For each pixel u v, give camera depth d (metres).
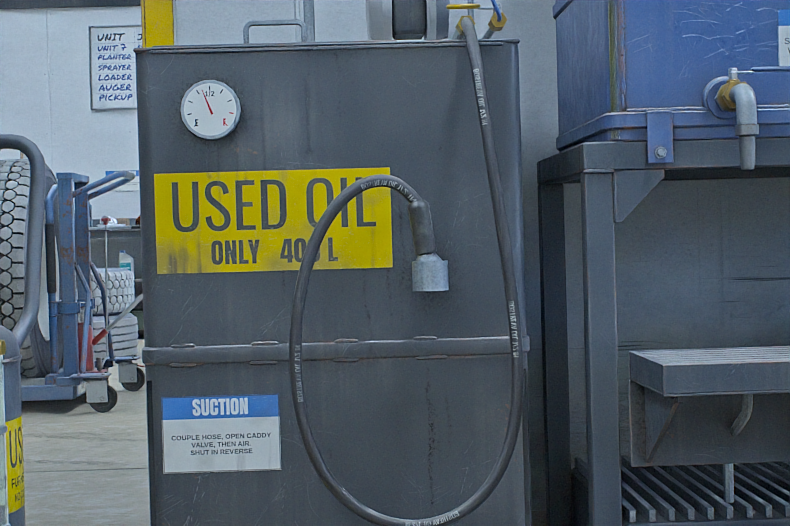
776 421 2.611
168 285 2.580
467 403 2.600
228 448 2.587
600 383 2.617
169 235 2.579
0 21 11.726
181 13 3.274
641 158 2.613
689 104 2.609
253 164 2.582
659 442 2.519
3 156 11.743
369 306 2.592
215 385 2.586
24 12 11.731
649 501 2.794
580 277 3.311
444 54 2.589
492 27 2.673
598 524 2.621
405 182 2.506
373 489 2.597
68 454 5.149
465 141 2.593
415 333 2.595
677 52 2.607
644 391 2.602
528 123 3.302
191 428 2.585
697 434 2.607
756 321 3.325
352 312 2.591
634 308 3.316
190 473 2.587
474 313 2.598
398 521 2.511
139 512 3.997
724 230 3.320
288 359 2.585
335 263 2.588
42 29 11.737
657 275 3.317
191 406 2.584
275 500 2.592
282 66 2.581
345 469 2.595
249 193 2.582
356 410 2.594
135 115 11.770
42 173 2.446
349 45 2.584
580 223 3.309
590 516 2.654
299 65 2.582
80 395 7.165
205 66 2.577
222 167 2.580
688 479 2.932
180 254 2.580
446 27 3.035
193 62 2.576
